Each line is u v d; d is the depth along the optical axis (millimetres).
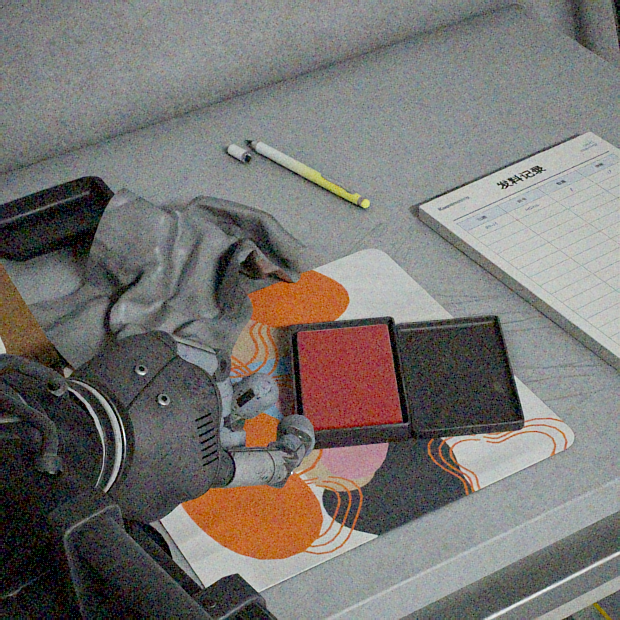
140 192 1216
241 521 925
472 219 1141
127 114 1286
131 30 1245
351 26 1356
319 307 1085
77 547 490
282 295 1098
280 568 894
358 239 1150
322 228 1163
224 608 504
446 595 911
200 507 936
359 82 1332
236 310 1061
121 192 1079
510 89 1309
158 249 1066
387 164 1228
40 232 1176
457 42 1379
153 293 1073
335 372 1006
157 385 717
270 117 1295
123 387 708
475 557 905
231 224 1126
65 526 488
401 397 998
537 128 1258
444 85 1320
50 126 1254
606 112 1272
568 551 1017
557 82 1314
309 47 1345
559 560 1011
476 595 992
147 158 1254
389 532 914
